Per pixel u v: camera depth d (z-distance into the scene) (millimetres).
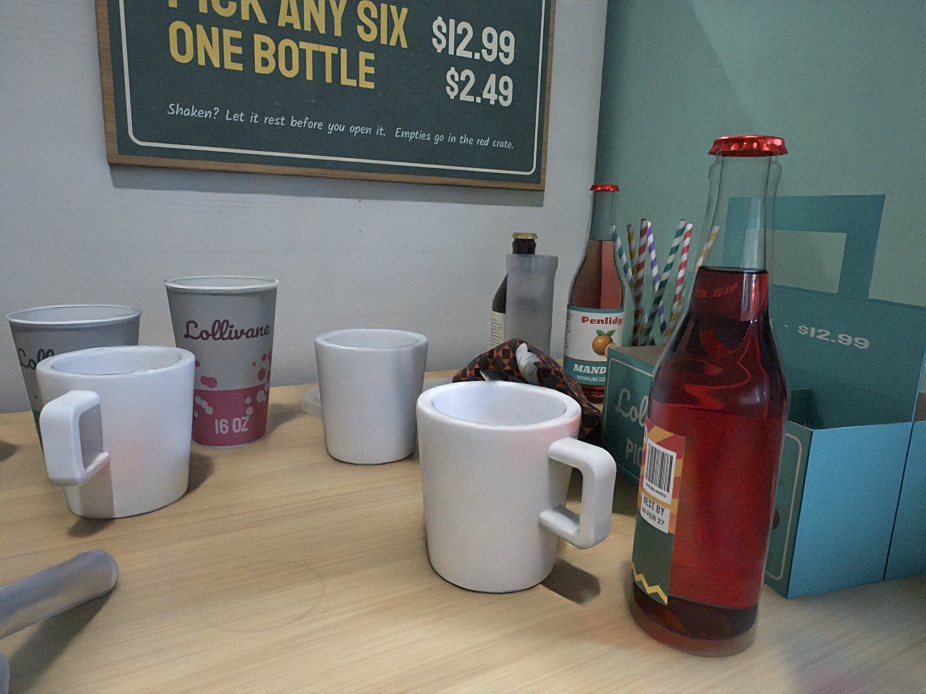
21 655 278
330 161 713
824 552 342
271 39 659
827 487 333
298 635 297
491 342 766
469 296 851
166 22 611
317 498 439
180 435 416
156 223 651
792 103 672
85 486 391
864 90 609
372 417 486
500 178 825
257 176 690
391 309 799
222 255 688
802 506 330
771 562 350
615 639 303
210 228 677
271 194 701
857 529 346
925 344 333
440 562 345
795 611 330
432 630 304
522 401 383
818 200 395
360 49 705
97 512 396
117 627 298
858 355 371
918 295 580
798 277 680
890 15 584
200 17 624
